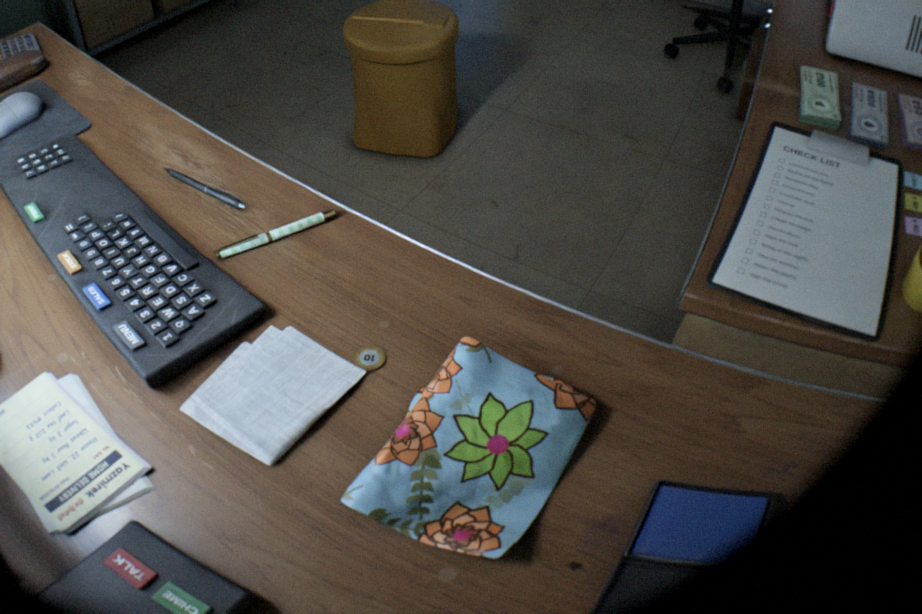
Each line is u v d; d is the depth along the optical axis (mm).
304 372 455
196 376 456
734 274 463
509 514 304
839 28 738
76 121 854
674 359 402
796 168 569
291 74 2487
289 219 649
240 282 565
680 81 2093
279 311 528
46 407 400
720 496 253
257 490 347
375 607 243
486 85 2262
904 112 579
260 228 638
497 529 289
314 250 602
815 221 485
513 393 377
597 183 1682
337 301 535
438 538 293
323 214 638
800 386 322
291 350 480
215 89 2429
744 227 514
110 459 359
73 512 301
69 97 928
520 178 1763
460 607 235
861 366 335
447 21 1877
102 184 695
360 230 624
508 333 474
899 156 522
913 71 644
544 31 2594
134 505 323
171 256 579
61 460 349
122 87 947
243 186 707
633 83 2135
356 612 240
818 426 274
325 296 542
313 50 2657
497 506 313
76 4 2494
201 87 2452
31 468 334
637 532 257
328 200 676
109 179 706
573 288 1339
